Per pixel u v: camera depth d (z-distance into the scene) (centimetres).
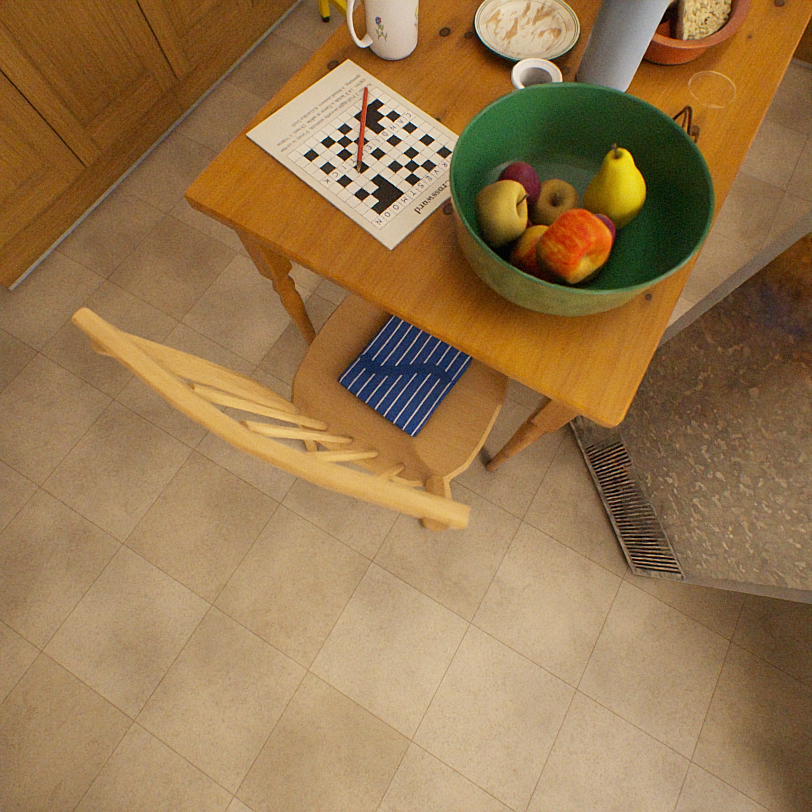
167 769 102.2
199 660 108.9
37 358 132.1
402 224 57.8
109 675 107.7
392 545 117.7
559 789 102.2
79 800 100.2
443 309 54.7
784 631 112.8
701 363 71.3
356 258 56.7
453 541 118.2
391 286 55.5
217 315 137.2
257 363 132.6
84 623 111.0
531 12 69.8
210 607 112.5
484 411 82.3
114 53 125.5
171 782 101.5
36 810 99.5
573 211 41.3
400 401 81.6
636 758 104.2
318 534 118.2
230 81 166.5
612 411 51.0
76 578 114.1
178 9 134.7
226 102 163.3
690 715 107.0
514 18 69.4
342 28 69.1
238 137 62.3
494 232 46.7
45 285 139.4
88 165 134.3
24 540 116.7
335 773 102.4
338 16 177.9
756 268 57.4
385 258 56.7
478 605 113.6
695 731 106.0
